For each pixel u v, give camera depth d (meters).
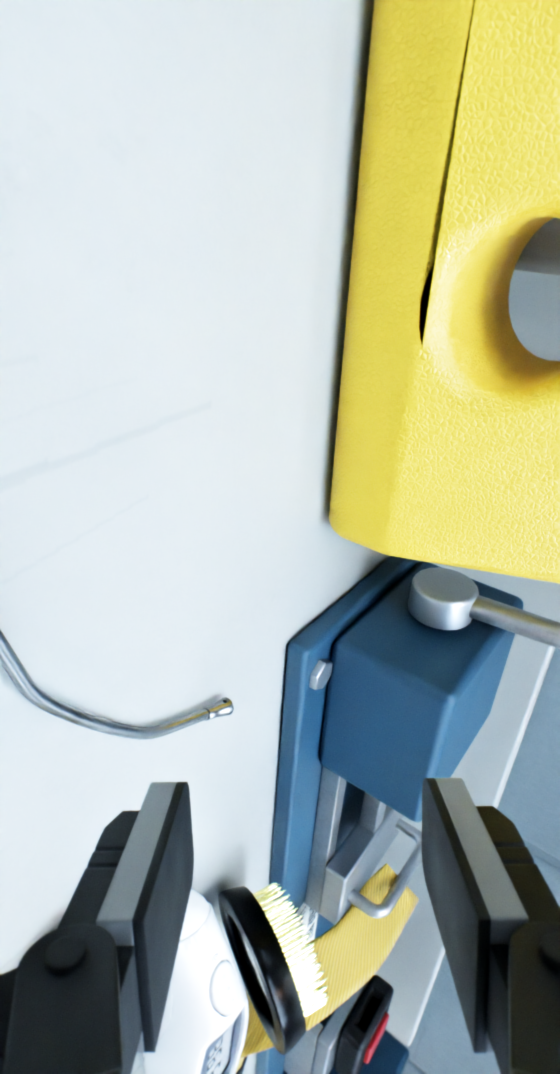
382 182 0.193
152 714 0.221
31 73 0.115
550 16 0.159
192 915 0.262
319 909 0.411
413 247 0.196
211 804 0.284
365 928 0.405
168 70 0.138
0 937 0.195
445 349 0.210
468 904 0.089
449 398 0.216
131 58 0.130
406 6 0.170
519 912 0.085
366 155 0.194
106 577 0.178
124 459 0.168
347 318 0.224
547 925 0.081
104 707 0.197
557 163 0.175
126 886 0.092
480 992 0.087
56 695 0.178
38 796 0.187
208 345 0.178
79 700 0.187
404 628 0.308
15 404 0.136
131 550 0.182
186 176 0.152
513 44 0.164
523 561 0.241
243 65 0.154
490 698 0.355
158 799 0.113
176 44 0.137
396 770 0.306
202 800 0.276
